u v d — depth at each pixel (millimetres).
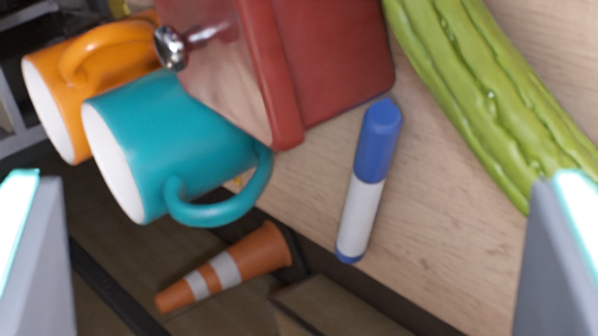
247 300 3827
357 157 542
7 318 85
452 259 543
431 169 521
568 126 385
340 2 480
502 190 394
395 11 415
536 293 102
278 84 474
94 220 4827
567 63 395
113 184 686
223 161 645
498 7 417
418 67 411
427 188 533
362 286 3218
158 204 635
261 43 464
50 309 98
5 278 90
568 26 385
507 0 410
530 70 402
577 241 95
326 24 480
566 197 100
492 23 412
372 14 490
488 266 513
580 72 390
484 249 509
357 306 3237
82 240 4674
